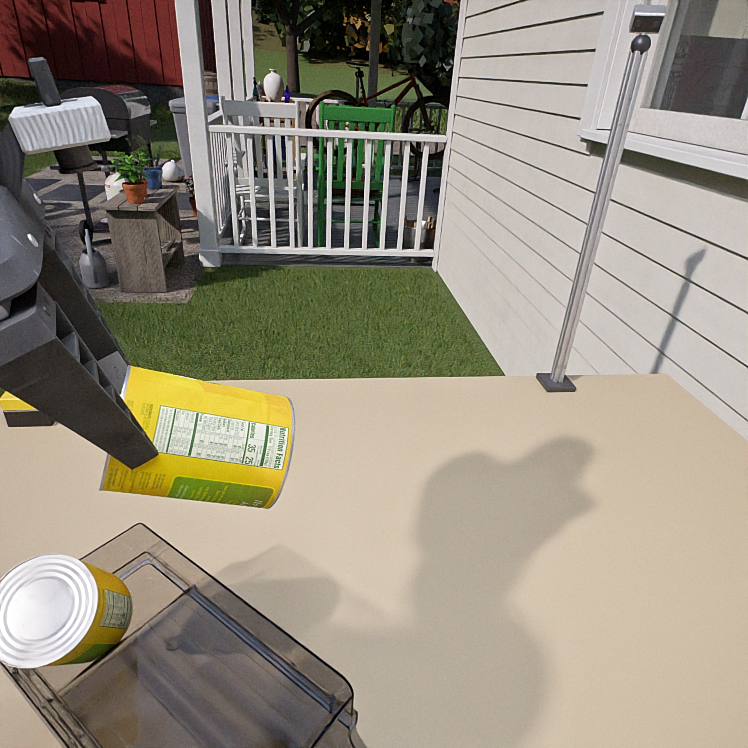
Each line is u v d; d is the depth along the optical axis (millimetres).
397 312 3233
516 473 841
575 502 790
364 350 2771
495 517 754
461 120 3286
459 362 2666
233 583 636
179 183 6260
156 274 3244
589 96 1760
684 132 1488
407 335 2938
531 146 2274
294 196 3957
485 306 2874
